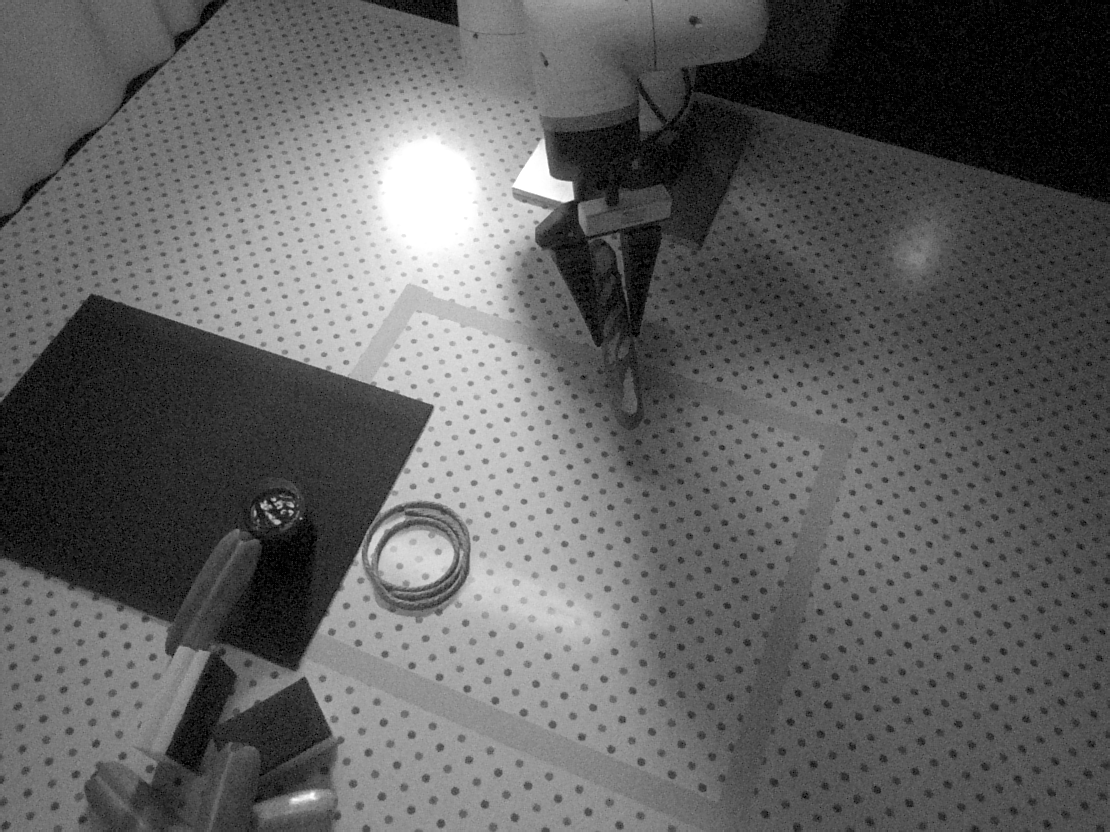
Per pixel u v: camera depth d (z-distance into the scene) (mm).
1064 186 2660
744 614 1031
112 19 1413
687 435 1153
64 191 1360
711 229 1337
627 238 1040
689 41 899
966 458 1140
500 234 1326
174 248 1304
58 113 1368
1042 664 1005
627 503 1102
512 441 1145
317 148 1415
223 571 980
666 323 1245
